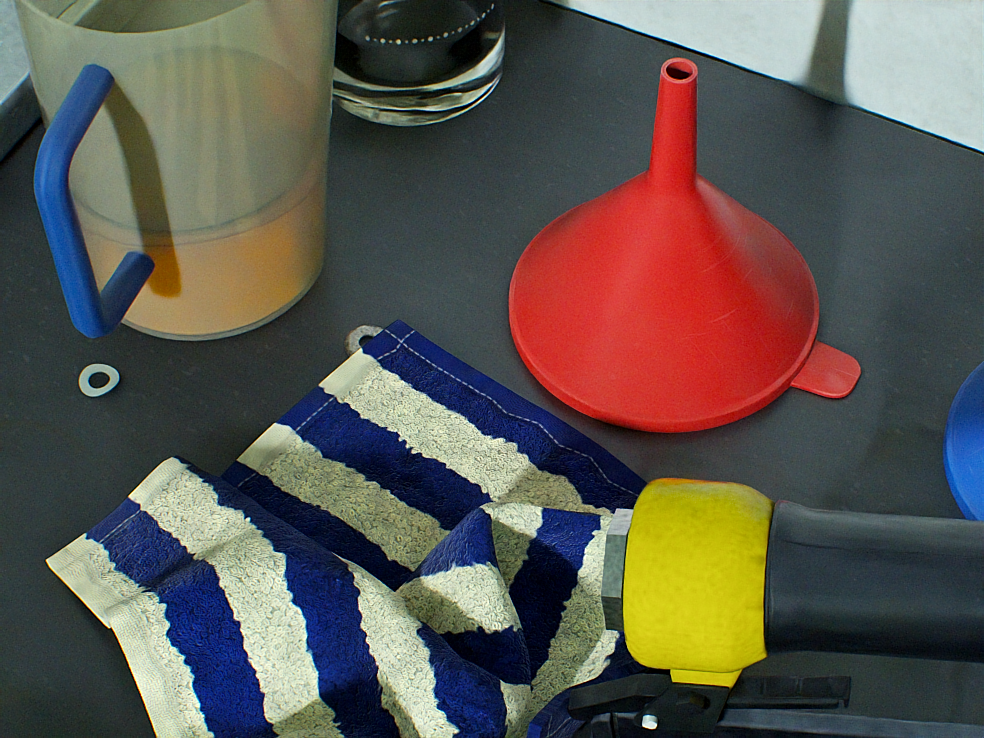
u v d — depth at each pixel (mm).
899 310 827
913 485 778
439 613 706
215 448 781
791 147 878
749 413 794
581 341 786
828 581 590
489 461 775
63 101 685
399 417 786
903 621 588
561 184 863
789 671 730
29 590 742
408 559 749
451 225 848
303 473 770
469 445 779
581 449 779
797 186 865
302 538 716
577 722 695
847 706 654
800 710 721
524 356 804
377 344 803
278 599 695
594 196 859
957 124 879
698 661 602
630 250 771
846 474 780
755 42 897
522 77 899
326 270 833
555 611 736
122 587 727
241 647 696
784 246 821
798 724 672
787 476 779
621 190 781
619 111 888
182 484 748
